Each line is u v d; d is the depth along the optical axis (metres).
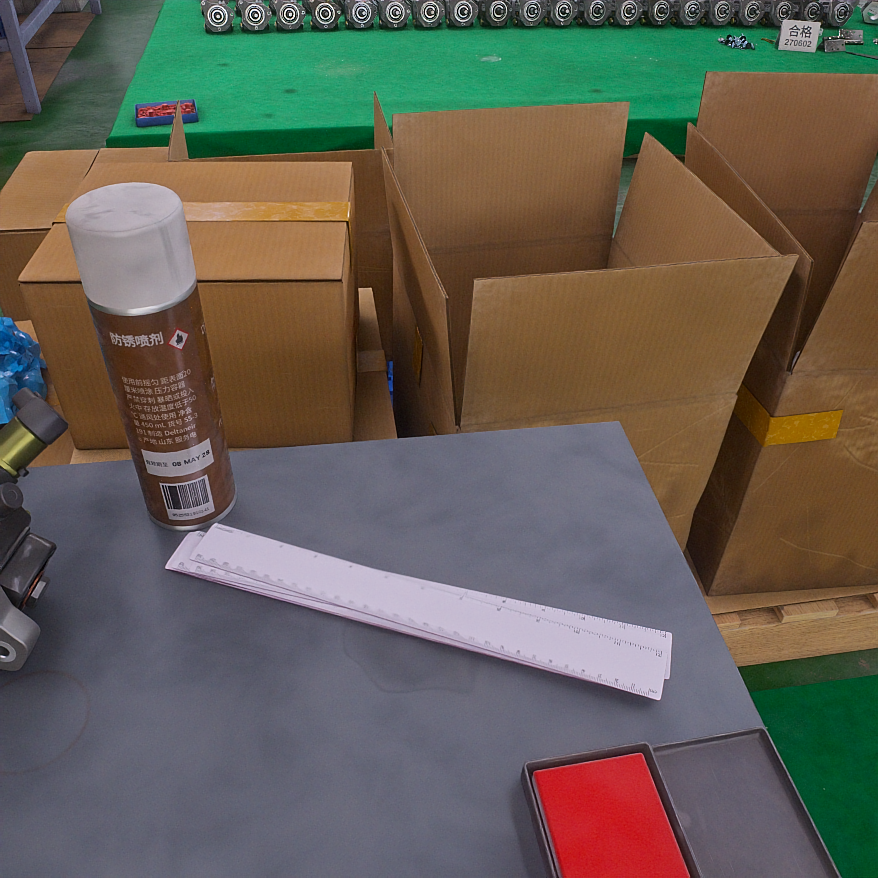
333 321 0.904
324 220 0.961
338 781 0.448
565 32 3.646
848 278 0.906
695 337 0.931
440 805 0.439
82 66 3.616
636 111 2.911
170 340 0.484
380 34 3.546
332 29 3.587
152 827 0.425
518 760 0.459
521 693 0.492
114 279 0.449
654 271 0.843
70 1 4.259
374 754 0.460
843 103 1.258
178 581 0.548
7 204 1.508
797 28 3.518
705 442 1.068
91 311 0.478
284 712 0.478
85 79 3.486
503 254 1.306
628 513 0.605
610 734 0.473
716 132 1.267
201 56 3.267
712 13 3.731
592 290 0.845
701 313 0.904
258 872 0.410
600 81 3.149
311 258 0.897
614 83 3.137
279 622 0.526
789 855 0.419
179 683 0.490
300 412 0.985
